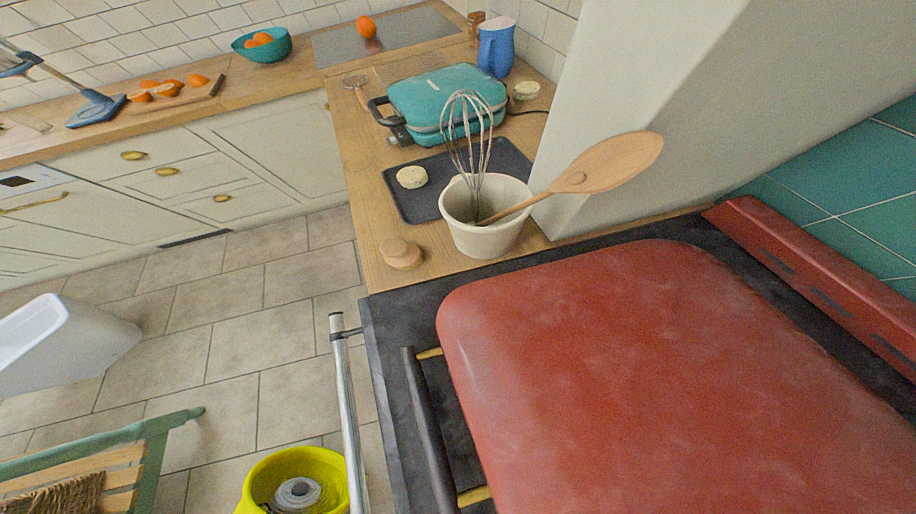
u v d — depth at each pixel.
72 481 0.843
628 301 0.283
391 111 0.692
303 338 1.270
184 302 1.489
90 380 1.312
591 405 0.239
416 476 0.282
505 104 0.570
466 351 0.285
